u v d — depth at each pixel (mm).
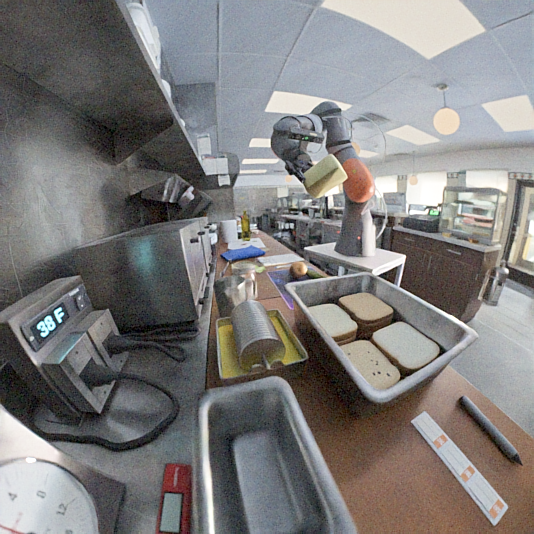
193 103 1528
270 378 194
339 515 65
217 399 171
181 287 413
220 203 1979
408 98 1482
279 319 417
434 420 170
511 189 1752
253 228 2158
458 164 2737
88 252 331
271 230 8482
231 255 1010
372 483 124
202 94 1506
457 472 94
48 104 210
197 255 556
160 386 239
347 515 64
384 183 5245
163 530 78
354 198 808
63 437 141
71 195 369
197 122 1623
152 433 187
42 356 153
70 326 222
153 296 405
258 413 193
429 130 2158
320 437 193
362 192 748
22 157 188
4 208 169
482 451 99
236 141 3588
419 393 219
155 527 84
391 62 981
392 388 157
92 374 197
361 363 275
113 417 204
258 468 161
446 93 1120
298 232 3794
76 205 394
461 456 108
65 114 277
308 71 1349
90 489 82
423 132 2303
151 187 785
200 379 298
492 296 1084
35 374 141
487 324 1284
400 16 479
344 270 2334
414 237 1800
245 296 462
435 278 1580
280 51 1070
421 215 1782
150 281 391
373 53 932
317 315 400
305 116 619
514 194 1718
